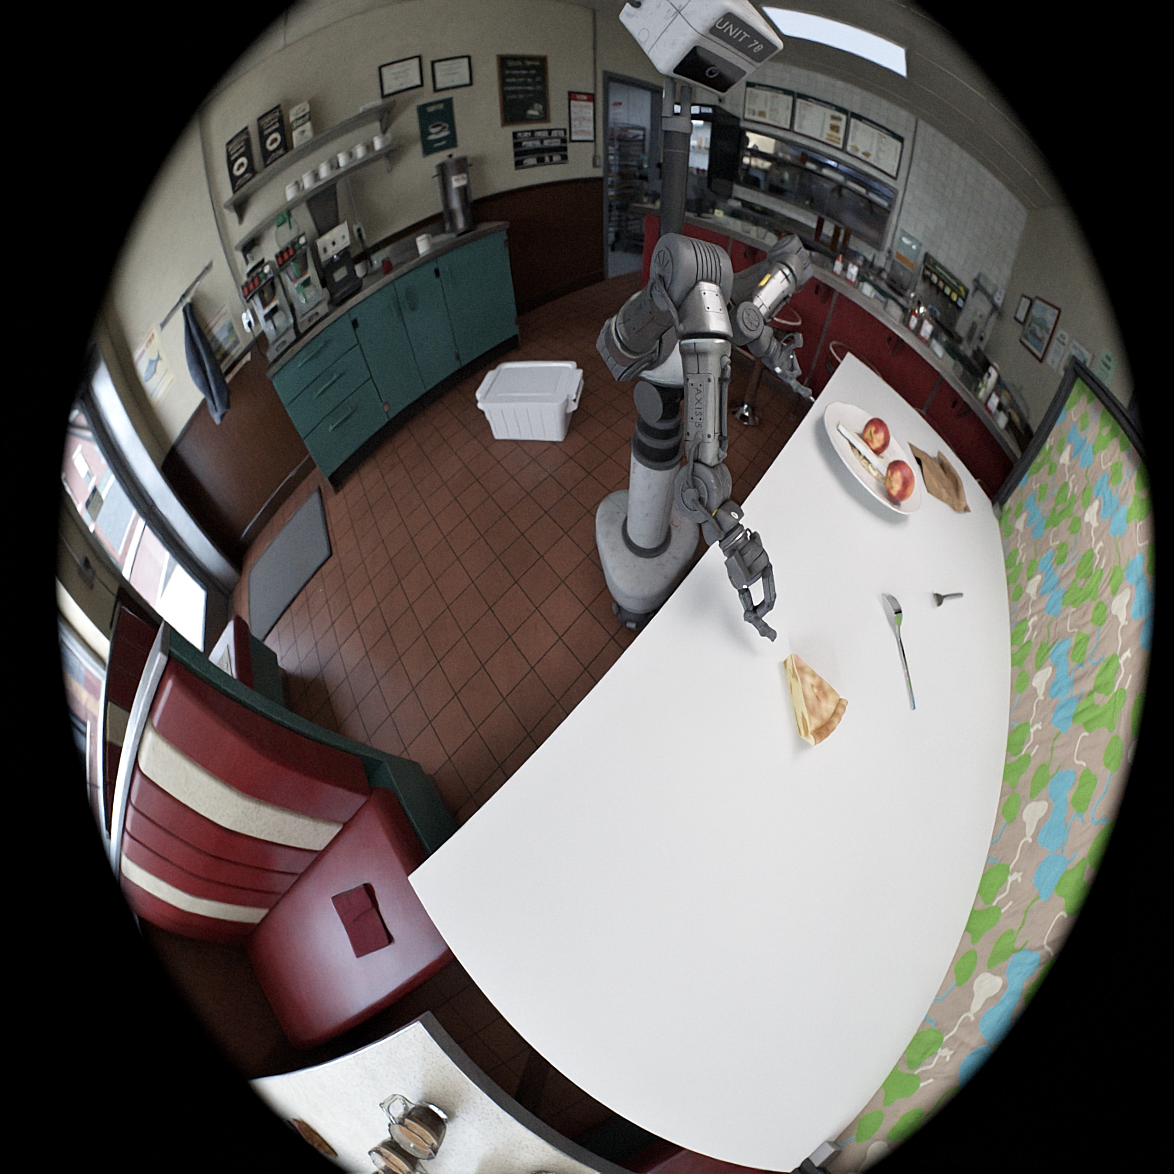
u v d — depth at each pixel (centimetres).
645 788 33.6
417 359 171.7
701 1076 14.4
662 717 37.4
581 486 163.9
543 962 23.7
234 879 20.5
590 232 265.7
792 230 220.9
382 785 69.3
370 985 32.8
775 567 46.8
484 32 65.4
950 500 54.9
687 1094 12.9
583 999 21.5
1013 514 45.5
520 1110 13.3
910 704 34.8
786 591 44.9
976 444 97.9
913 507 48.2
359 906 42.7
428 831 69.0
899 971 14.6
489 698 116.1
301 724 44.4
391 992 33.7
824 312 148.7
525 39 85.3
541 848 30.4
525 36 82.9
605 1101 13.0
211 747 19.4
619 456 173.9
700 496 35.7
